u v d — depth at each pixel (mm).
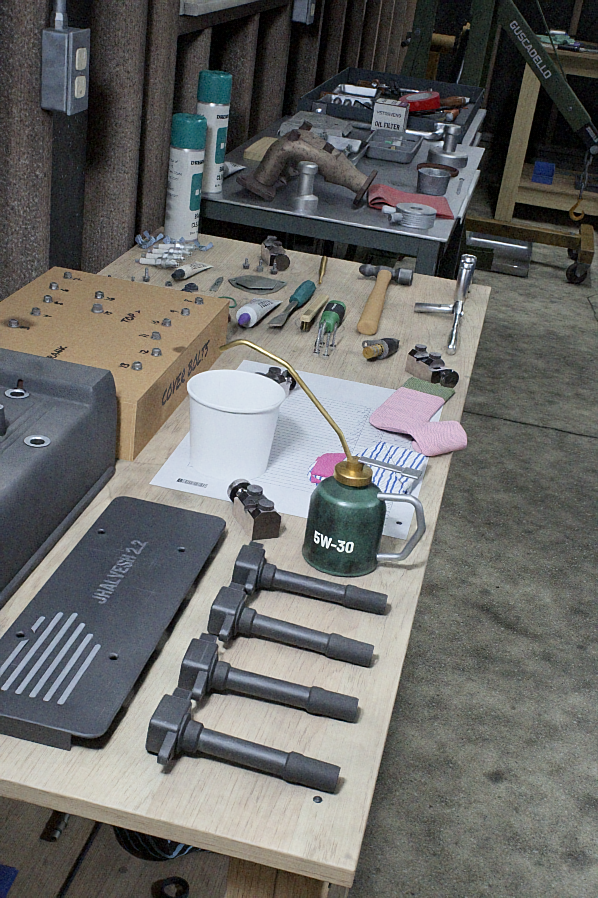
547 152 6656
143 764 900
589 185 5920
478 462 3342
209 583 1140
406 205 2271
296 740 947
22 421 1178
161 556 1136
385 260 4462
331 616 1114
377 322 1851
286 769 892
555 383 3989
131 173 2083
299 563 1194
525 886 1907
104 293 1631
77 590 1066
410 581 1190
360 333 1843
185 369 1503
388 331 1868
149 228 2261
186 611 1092
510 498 3161
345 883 837
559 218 6201
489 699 2344
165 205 2315
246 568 1119
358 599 1119
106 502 1259
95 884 1523
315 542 1177
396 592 1167
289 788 896
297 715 975
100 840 1592
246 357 1691
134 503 1224
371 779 916
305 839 850
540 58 4121
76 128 2017
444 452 1464
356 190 2338
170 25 2121
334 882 839
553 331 4490
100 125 2057
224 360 1670
